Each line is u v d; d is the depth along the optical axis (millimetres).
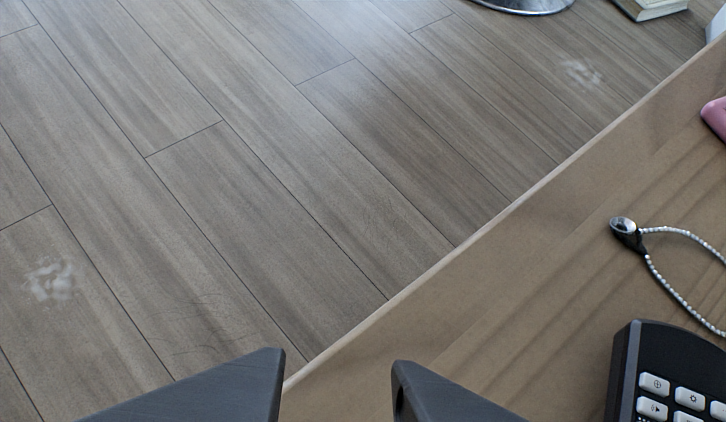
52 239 990
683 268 270
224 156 1166
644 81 1613
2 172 1042
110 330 924
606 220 277
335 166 1209
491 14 1636
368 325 222
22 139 1091
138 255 1008
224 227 1075
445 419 80
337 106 1307
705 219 292
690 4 1941
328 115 1286
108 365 892
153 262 1007
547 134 1398
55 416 833
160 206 1072
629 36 1731
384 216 1163
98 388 870
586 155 299
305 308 1018
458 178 1259
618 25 1753
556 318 240
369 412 203
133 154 1124
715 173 314
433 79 1424
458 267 244
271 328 984
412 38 1499
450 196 1226
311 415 198
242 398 79
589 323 242
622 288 256
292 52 1377
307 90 1316
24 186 1036
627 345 216
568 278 253
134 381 888
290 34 1413
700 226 288
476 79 1458
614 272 260
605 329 242
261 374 90
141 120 1175
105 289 961
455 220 1193
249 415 73
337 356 212
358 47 1435
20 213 1004
